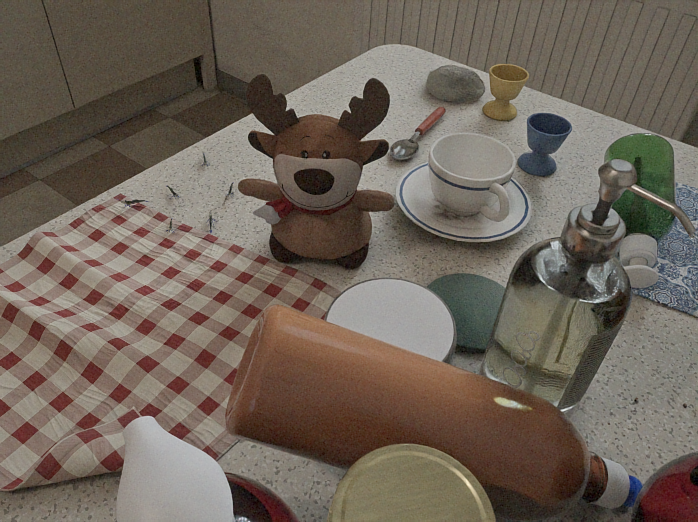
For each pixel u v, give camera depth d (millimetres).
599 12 1261
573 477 360
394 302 485
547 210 643
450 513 264
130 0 1865
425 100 803
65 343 475
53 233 578
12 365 471
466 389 356
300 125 493
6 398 450
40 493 401
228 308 523
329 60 1922
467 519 262
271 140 499
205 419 444
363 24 1644
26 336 487
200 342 492
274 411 321
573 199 659
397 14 1561
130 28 1909
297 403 322
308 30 1911
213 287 540
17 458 416
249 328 508
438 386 349
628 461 435
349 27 1804
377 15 1605
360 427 329
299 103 783
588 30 1293
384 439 333
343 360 335
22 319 491
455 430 341
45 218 1736
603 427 455
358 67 864
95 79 1892
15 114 1741
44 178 1870
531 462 350
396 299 487
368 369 337
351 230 541
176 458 258
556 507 362
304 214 530
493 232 586
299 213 532
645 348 512
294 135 488
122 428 432
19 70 1694
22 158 1890
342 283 552
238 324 510
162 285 539
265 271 557
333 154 484
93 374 466
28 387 458
